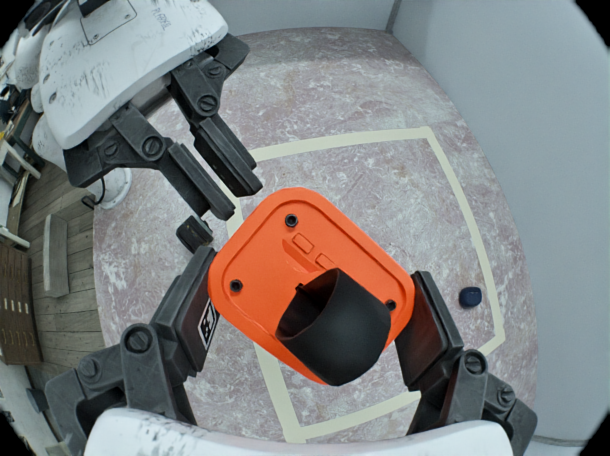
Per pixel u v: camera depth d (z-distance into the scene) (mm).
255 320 81
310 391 391
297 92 591
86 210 1255
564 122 254
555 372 306
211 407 363
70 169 67
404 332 87
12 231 889
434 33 553
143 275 429
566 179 305
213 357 397
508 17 236
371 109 592
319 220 84
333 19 701
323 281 67
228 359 399
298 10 634
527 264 496
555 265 380
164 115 550
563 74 181
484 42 384
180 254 449
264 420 365
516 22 223
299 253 83
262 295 81
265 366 400
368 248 83
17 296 725
